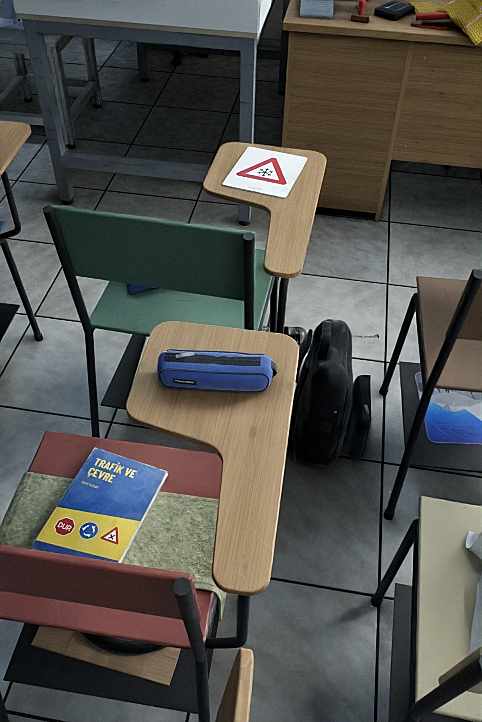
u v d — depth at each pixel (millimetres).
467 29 2093
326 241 2603
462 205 2792
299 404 1854
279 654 1519
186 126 3226
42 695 1451
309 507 1784
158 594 845
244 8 2062
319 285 2419
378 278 2452
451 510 1266
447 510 1266
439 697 878
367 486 1833
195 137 3153
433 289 1713
